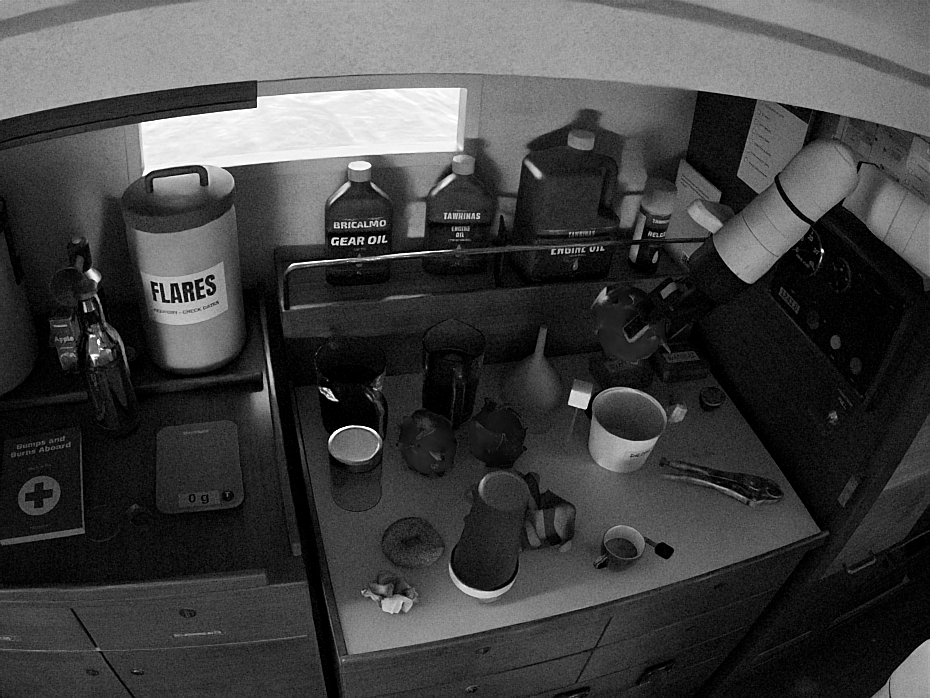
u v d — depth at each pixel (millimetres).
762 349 1293
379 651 883
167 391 1112
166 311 1063
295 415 1202
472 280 1347
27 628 826
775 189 709
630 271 1427
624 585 1013
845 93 612
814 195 670
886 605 1903
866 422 1023
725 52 552
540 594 994
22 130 874
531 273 1330
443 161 1320
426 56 493
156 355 1137
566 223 1268
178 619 885
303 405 1254
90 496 930
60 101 422
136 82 436
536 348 1259
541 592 997
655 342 894
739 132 1260
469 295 1264
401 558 1000
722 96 1288
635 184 1466
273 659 1011
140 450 1013
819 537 1074
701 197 1347
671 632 1165
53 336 1065
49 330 1208
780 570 1152
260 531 929
